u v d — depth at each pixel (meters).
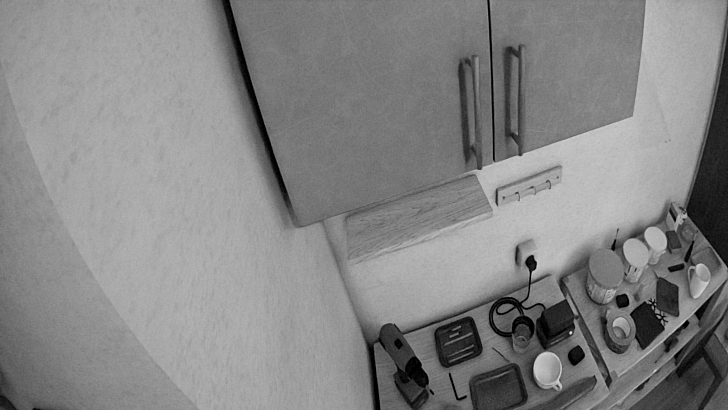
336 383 0.667
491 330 1.119
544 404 0.889
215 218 0.326
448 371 1.045
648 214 1.258
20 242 0.102
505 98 0.533
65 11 0.112
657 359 1.165
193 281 0.259
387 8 0.429
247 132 0.461
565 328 0.999
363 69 0.463
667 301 1.011
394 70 0.473
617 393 1.150
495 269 1.139
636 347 0.952
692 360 1.311
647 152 1.063
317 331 0.627
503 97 0.531
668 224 1.259
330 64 0.448
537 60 0.511
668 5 0.779
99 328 0.153
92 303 0.142
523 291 1.200
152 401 0.204
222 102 0.384
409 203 0.884
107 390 0.190
